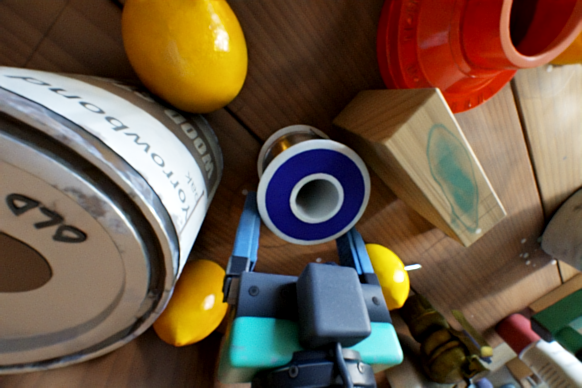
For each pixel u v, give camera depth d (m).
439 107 0.108
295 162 0.125
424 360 0.281
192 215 0.099
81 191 0.060
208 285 0.175
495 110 0.219
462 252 0.309
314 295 0.083
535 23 0.135
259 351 0.078
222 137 0.175
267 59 0.159
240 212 0.208
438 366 0.254
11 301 0.074
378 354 0.092
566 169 0.280
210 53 0.099
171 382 0.206
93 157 0.058
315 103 0.179
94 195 0.061
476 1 0.118
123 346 0.198
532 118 0.233
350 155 0.131
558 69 0.214
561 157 0.268
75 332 0.082
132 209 0.069
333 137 0.195
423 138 0.114
